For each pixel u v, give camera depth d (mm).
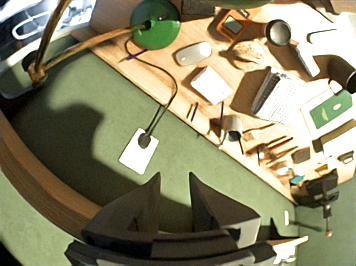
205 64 399
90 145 251
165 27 309
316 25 202
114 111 332
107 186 238
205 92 453
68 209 58
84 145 241
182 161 410
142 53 408
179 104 477
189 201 354
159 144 385
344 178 663
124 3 276
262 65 353
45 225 94
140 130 357
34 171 58
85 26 321
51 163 168
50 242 80
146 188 76
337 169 599
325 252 406
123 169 282
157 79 462
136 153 318
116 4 277
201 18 297
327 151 449
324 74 291
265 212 579
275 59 326
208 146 525
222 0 87
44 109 188
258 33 289
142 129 369
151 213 70
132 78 389
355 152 444
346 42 177
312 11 179
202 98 496
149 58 419
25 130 136
